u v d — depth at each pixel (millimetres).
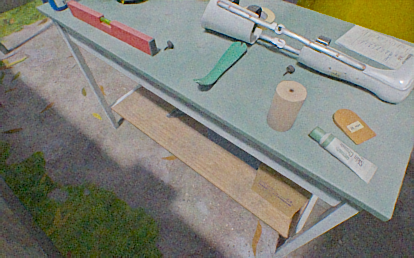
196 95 591
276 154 501
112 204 1185
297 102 445
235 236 1094
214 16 679
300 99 447
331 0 1166
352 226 1121
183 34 758
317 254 1049
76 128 1476
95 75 1779
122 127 1480
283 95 454
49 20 2262
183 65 663
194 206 1179
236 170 1106
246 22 645
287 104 452
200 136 1224
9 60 1888
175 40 738
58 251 1039
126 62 680
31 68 1828
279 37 748
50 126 1485
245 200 1019
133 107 1346
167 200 1197
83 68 1086
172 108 1342
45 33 2125
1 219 851
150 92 1420
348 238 1089
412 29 1117
